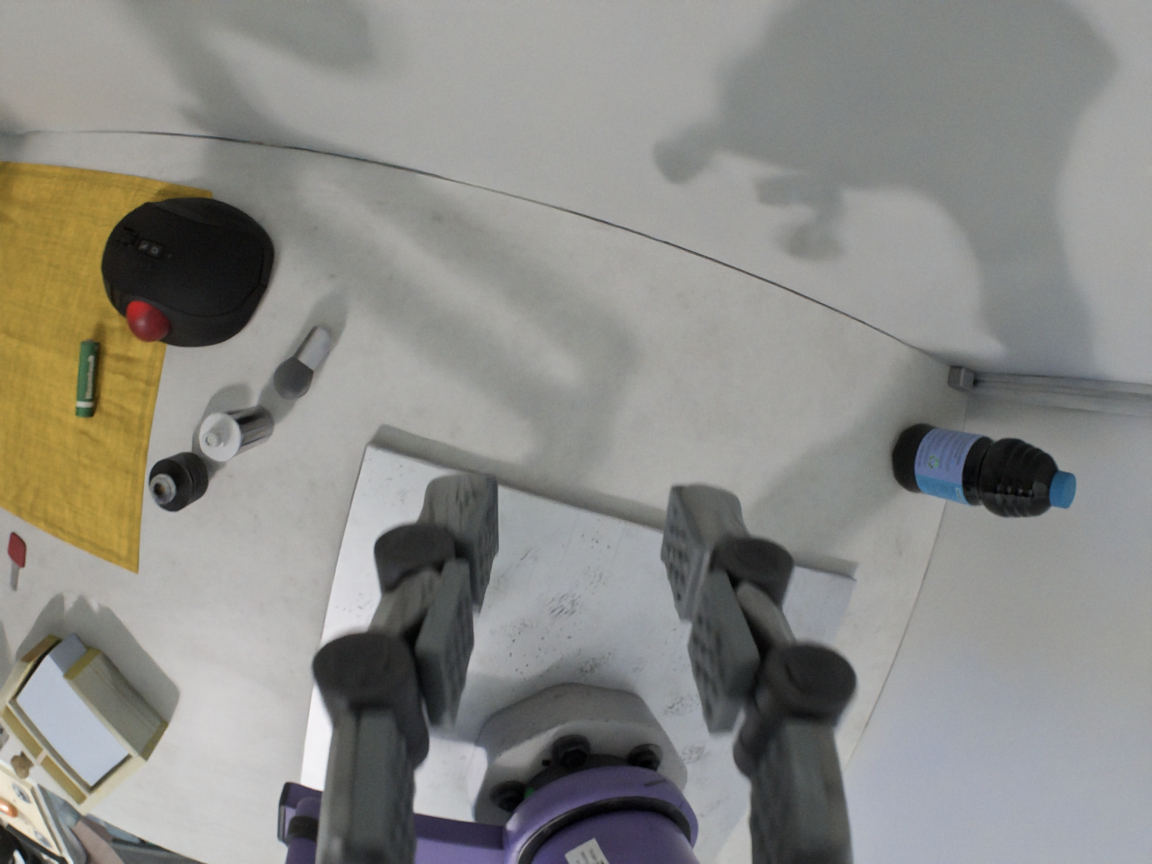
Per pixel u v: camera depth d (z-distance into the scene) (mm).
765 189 232
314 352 292
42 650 240
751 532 393
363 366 315
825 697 58
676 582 99
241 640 310
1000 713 320
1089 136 95
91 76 161
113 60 151
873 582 433
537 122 220
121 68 161
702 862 414
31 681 222
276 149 283
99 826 1018
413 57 175
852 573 424
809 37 119
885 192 193
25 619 255
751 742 64
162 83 186
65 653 247
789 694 59
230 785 314
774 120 171
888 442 419
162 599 293
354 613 315
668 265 355
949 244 214
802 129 171
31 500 254
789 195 230
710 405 373
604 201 305
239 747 314
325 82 198
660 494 371
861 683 447
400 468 314
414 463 315
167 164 263
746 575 81
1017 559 354
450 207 317
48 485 259
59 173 233
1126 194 106
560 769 304
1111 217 123
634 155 234
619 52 154
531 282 335
